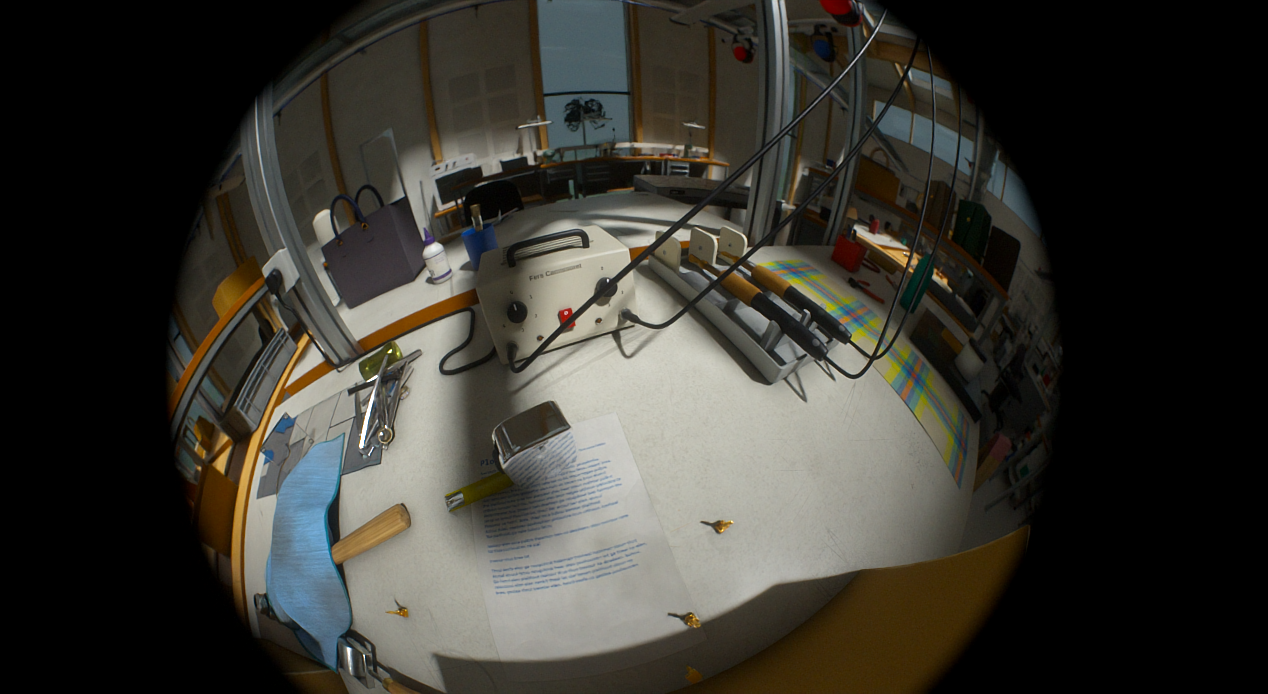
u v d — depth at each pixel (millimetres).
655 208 882
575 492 214
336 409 275
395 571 140
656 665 106
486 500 206
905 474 167
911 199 3361
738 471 218
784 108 314
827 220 1100
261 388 250
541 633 126
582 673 102
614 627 132
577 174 3535
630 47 2067
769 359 270
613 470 228
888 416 228
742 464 222
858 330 356
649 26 1671
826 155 4476
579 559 173
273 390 310
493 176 1975
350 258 448
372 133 1565
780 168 449
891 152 2407
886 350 210
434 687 61
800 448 224
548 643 120
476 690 73
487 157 2959
